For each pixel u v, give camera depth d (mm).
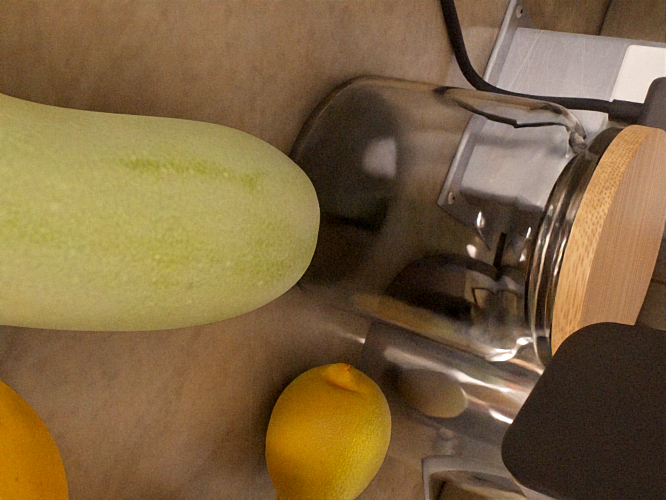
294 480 325
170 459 302
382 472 461
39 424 175
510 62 445
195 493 320
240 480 344
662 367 84
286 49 297
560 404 88
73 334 248
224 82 275
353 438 318
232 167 210
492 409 362
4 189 156
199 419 310
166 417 294
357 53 335
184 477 312
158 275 190
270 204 218
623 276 285
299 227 232
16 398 174
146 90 247
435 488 538
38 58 214
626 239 275
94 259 175
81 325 190
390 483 475
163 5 244
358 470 323
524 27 457
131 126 194
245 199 210
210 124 227
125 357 269
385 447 333
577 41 429
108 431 271
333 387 327
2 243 158
